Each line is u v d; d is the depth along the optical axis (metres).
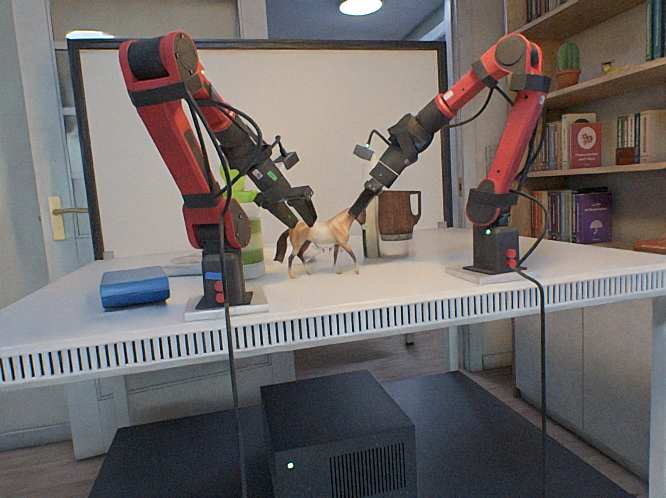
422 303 0.797
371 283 0.945
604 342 1.645
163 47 0.632
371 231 1.272
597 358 1.684
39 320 0.821
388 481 1.182
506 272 0.892
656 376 1.021
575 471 1.274
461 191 2.448
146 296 0.865
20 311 0.904
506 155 0.869
